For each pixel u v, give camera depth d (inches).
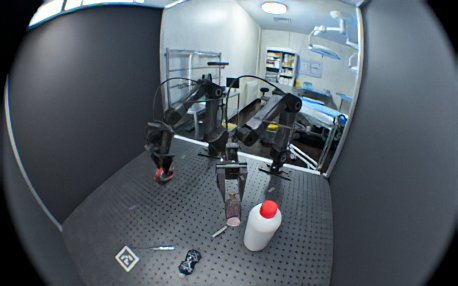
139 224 16.68
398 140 7.55
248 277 12.14
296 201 23.20
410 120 5.47
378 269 3.38
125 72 22.16
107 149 22.50
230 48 102.60
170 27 45.29
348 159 20.10
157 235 15.94
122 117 25.07
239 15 96.72
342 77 157.07
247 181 27.60
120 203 18.97
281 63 180.28
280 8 80.42
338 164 24.16
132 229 15.50
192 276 11.64
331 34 112.25
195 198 23.19
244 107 174.49
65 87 9.31
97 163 20.10
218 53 82.29
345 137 22.88
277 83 181.34
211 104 27.44
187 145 37.73
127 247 12.53
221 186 16.69
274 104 20.55
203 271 12.53
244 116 157.89
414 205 3.15
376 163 11.44
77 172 14.86
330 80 168.00
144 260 11.82
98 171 20.41
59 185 9.68
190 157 33.25
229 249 15.76
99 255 8.76
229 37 95.33
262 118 19.87
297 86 185.46
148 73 28.39
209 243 16.34
